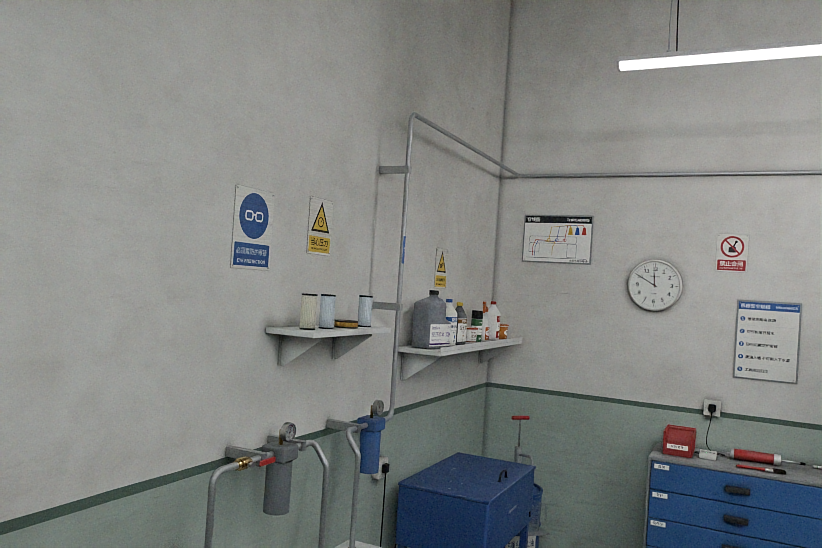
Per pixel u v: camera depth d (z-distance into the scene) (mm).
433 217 3603
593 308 4225
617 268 4171
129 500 1891
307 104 2538
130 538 1901
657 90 4107
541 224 4383
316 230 2631
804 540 3297
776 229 3801
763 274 3821
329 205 2702
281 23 2374
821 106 3728
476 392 4339
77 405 1725
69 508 1721
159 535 1997
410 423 3488
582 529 4205
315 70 2572
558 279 4328
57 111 1632
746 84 3895
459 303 3657
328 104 2662
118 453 1848
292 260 2507
